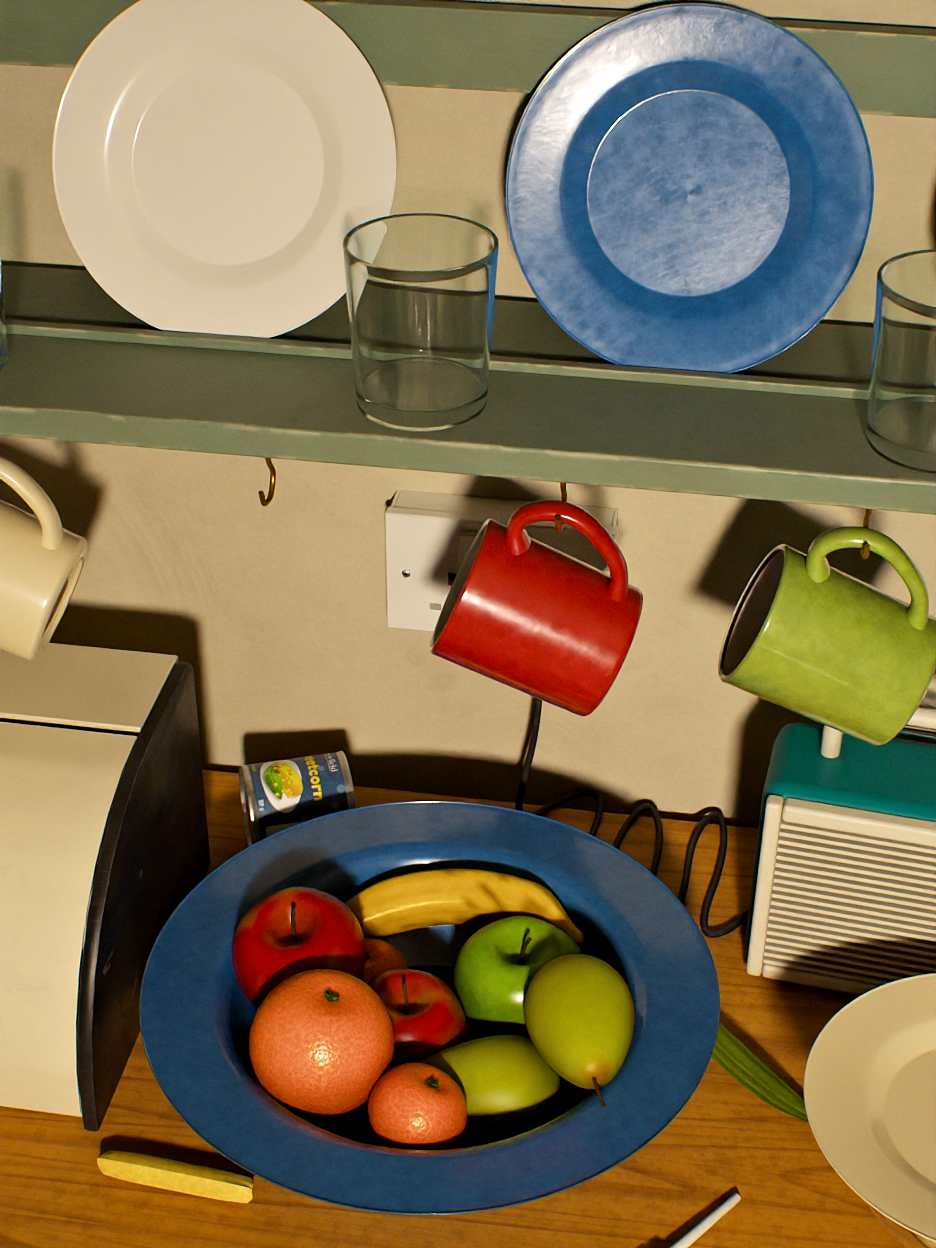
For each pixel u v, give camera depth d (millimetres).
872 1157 975
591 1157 988
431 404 1028
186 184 1086
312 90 1061
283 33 1053
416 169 1128
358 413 1018
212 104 1076
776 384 1040
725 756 1326
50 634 1122
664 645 1284
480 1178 976
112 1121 1102
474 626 1020
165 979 1095
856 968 1170
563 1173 979
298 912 1100
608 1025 1030
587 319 1058
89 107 1076
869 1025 1051
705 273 1055
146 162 1087
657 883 1167
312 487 1260
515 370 1060
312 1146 993
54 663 1192
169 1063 1040
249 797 1257
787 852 1135
